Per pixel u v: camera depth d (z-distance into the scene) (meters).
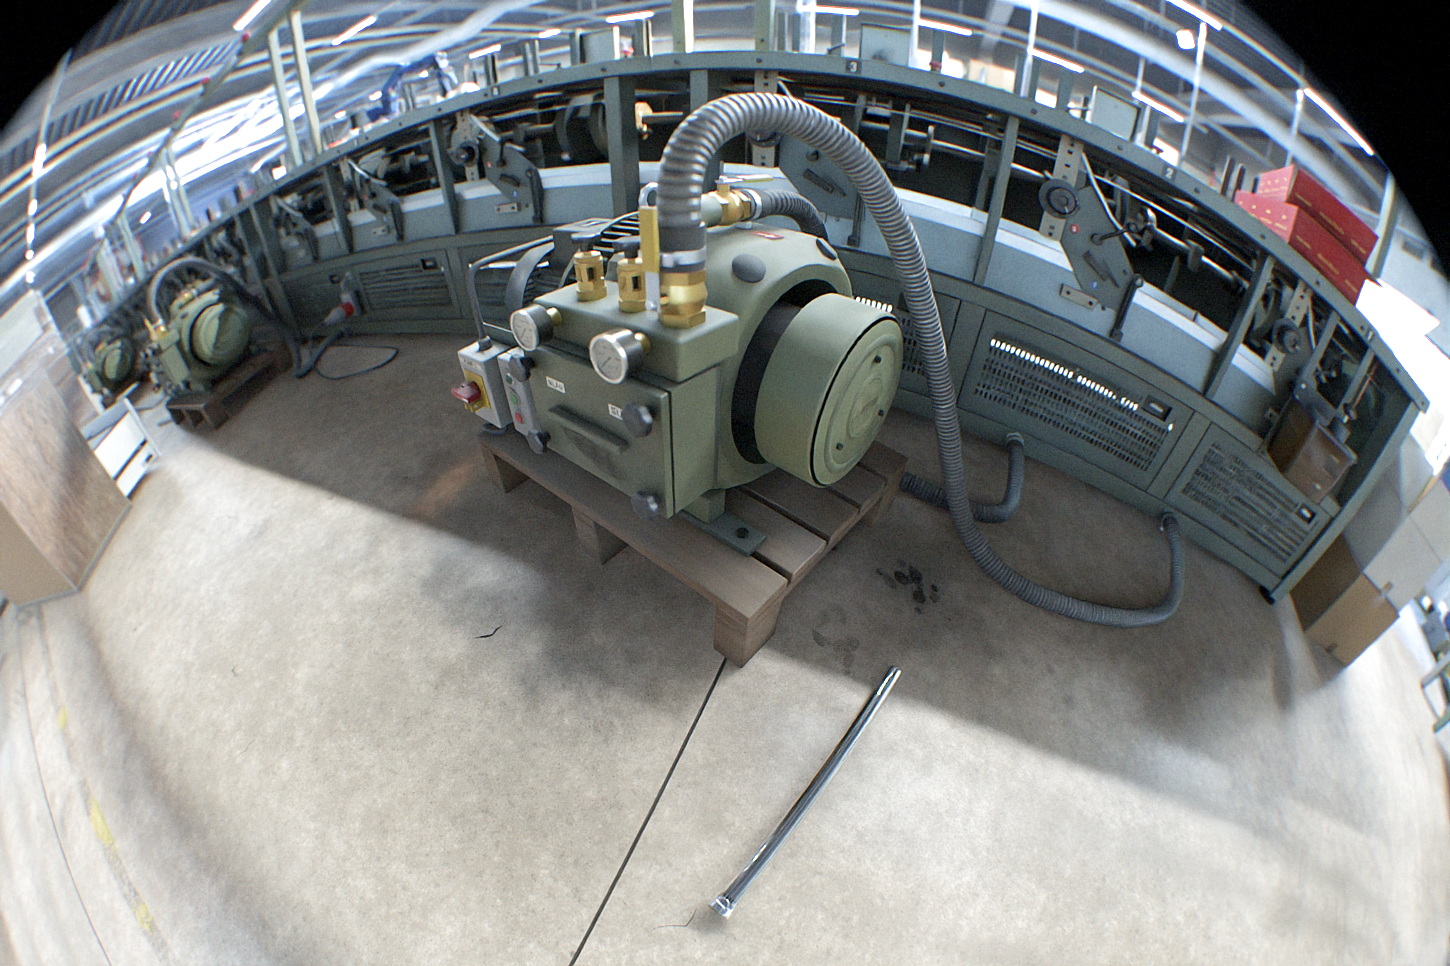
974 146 1.028
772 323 0.596
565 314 0.519
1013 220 1.181
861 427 0.660
